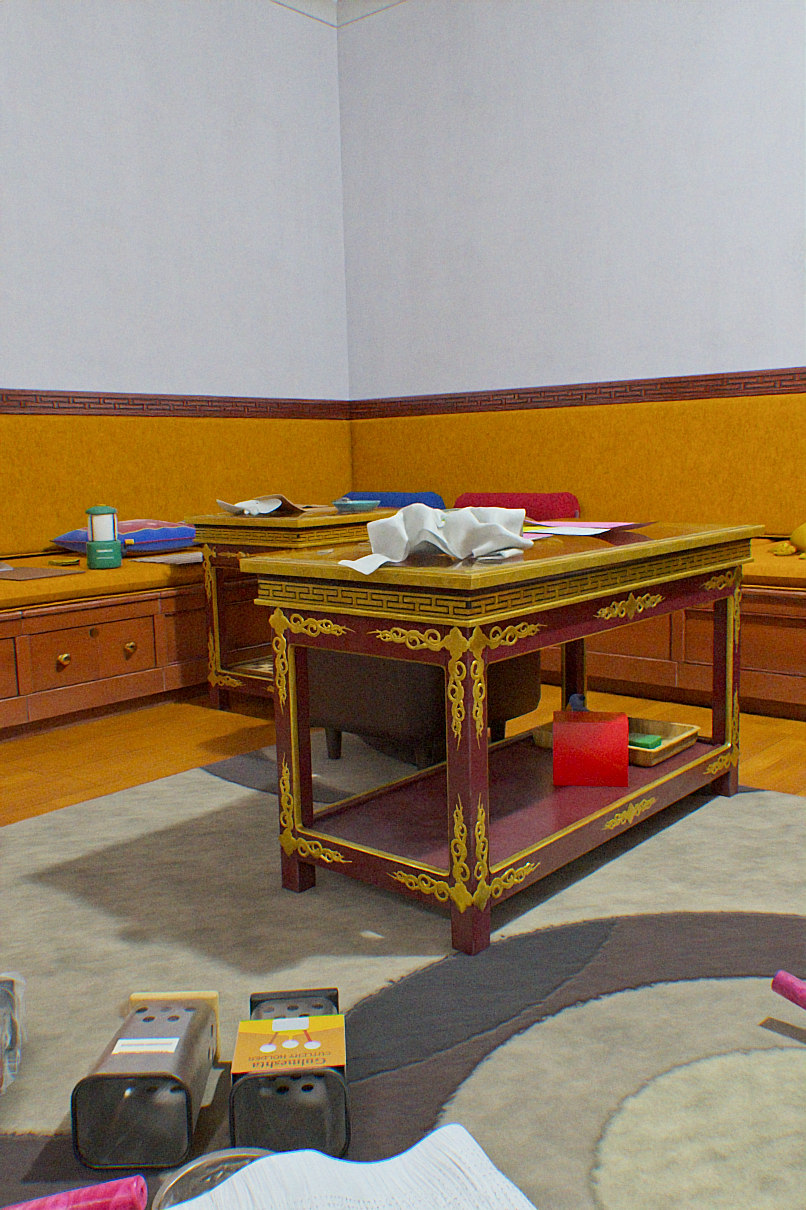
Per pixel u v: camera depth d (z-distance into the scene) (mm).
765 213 3677
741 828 2151
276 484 4575
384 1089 1301
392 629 1660
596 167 4067
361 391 4983
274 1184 990
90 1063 1376
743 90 3678
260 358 4605
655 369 4008
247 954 1660
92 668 3137
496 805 1991
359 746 2820
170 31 4149
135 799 2431
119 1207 998
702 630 3139
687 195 3849
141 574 3244
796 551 3258
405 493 4552
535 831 1851
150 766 2716
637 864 1977
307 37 4687
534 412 4252
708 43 3738
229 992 1545
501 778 2154
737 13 3662
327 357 4912
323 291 4864
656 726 2419
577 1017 1453
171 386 4261
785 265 3654
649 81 3892
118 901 1873
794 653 2969
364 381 4963
